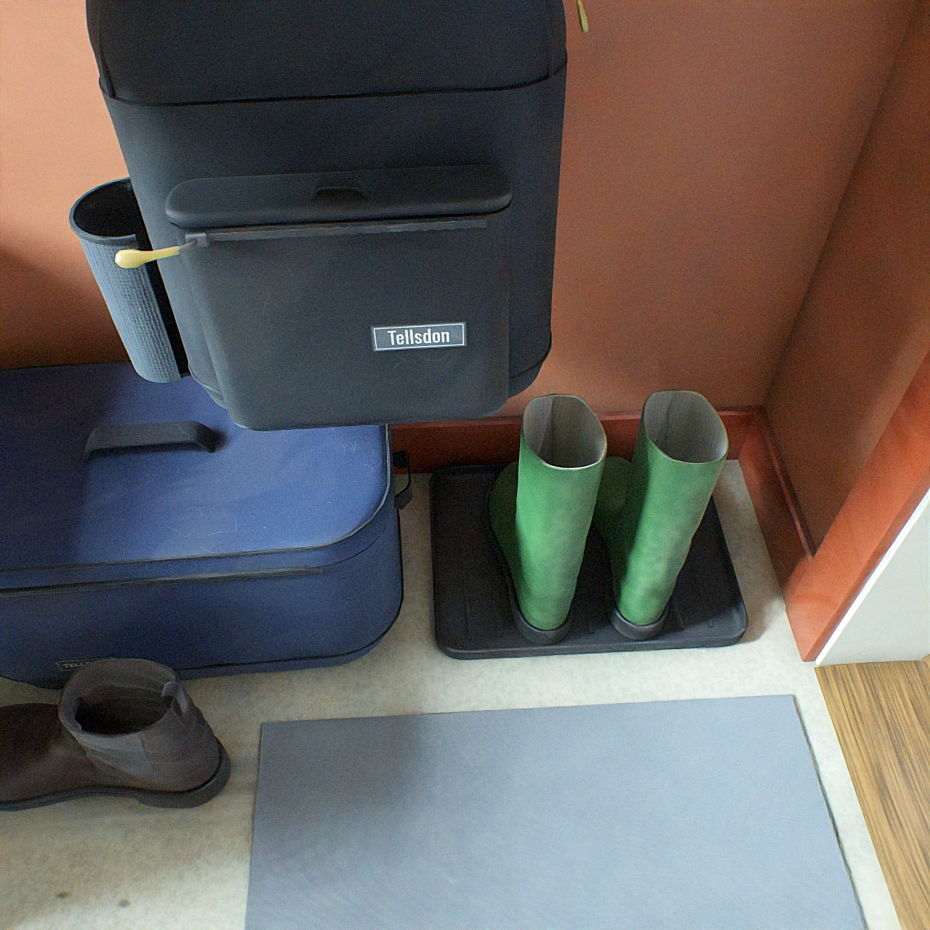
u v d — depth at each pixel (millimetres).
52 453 851
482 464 1178
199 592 824
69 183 840
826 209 913
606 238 925
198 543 788
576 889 855
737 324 1029
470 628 1031
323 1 474
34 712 914
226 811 905
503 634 1029
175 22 479
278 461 845
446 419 659
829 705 979
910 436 765
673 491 807
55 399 895
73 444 858
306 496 819
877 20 765
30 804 897
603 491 1104
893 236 809
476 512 1139
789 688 992
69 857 876
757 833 888
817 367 976
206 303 568
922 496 774
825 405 961
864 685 989
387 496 826
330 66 504
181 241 539
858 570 869
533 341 676
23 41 737
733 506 1152
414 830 889
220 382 623
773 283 985
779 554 1072
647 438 806
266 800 907
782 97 815
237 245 538
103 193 690
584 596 1059
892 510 800
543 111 546
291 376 613
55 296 940
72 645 876
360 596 873
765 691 990
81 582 792
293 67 504
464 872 864
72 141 807
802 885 858
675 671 1004
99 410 886
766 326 1034
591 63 780
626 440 1158
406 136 540
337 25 485
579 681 996
